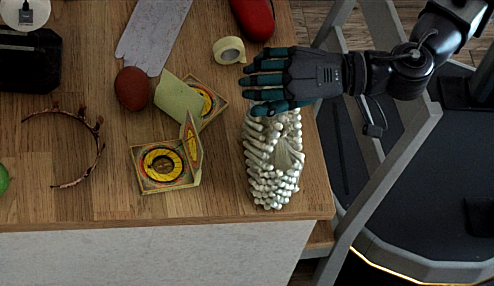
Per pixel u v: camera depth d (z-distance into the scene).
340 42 2.005
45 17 1.511
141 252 1.733
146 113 1.738
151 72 1.787
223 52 1.802
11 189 1.609
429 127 1.721
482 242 2.305
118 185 1.648
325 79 1.474
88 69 1.769
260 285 1.907
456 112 2.509
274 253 1.809
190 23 1.870
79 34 1.809
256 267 1.844
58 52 1.750
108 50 1.800
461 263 2.265
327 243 2.002
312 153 1.753
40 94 1.722
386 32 1.835
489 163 2.437
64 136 1.683
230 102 1.784
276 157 1.616
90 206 1.617
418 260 2.251
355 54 1.491
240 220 1.673
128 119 1.725
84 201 1.621
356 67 1.479
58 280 1.772
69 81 1.747
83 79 1.755
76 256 1.711
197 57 1.827
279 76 1.455
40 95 1.720
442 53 1.517
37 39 1.695
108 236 1.672
